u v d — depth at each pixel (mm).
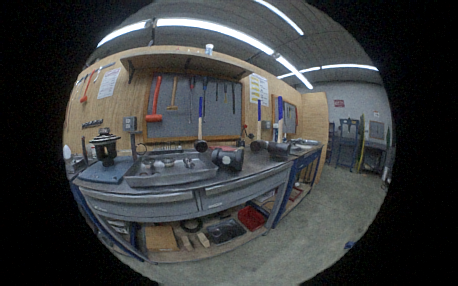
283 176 540
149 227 452
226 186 301
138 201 169
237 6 410
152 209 216
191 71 656
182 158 473
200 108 628
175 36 1058
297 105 1576
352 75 930
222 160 381
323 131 1370
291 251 371
